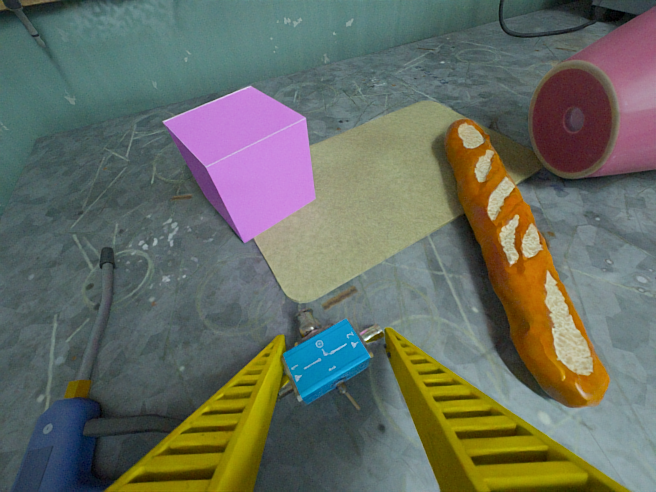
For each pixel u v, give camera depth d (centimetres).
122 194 27.9
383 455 13.7
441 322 17.5
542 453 7.1
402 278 19.7
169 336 18.4
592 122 19.3
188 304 19.7
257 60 40.2
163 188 28.0
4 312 20.5
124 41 33.2
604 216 21.6
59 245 24.2
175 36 34.7
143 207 26.5
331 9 39.1
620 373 15.1
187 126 19.0
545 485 6.3
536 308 15.1
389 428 14.4
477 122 30.9
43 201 28.2
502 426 8.0
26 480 12.4
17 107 33.8
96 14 30.7
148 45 34.3
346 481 13.2
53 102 34.7
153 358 17.6
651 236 20.2
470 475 6.4
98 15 30.8
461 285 19.0
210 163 16.1
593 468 6.3
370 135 30.1
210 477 7.5
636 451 13.1
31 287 21.7
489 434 8.0
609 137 18.1
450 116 31.1
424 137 29.1
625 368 15.2
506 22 49.4
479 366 15.8
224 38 36.8
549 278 16.2
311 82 40.4
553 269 16.6
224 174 17.1
